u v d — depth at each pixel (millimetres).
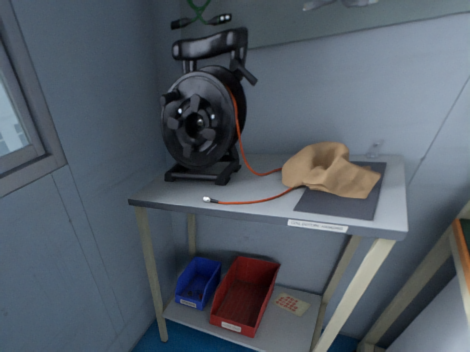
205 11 751
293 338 1028
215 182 784
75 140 731
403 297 903
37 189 678
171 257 1487
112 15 716
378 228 523
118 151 886
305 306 1131
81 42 663
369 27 623
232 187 762
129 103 864
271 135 883
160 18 828
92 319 1035
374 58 661
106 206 914
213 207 692
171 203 748
